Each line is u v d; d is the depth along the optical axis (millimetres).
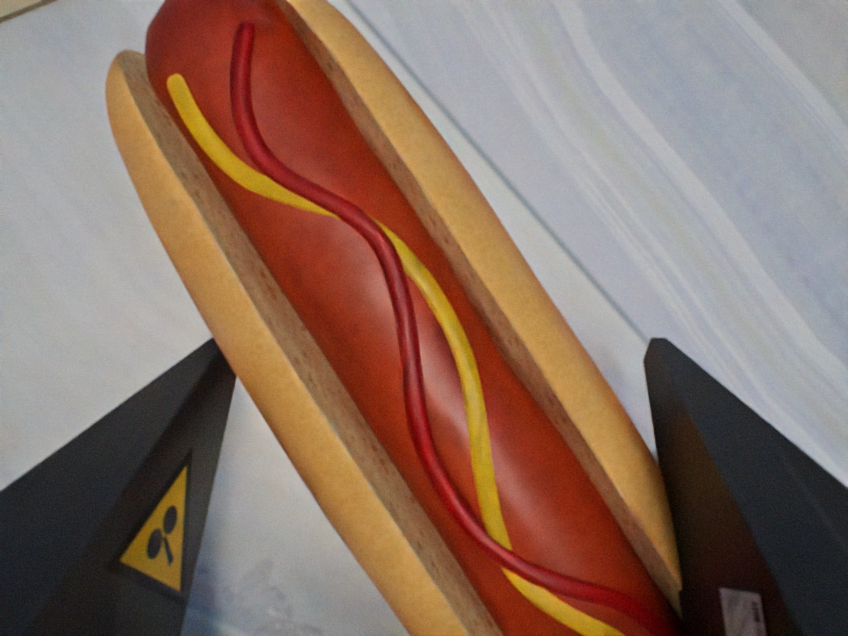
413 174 81
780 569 56
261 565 105
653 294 114
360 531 79
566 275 113
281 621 104
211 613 103
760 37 121
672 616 83
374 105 82
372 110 81
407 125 83
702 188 117
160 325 107
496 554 77
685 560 78
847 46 122
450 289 83
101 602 63
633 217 116
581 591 76
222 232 82
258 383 80
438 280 82
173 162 81
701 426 74
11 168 107
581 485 83
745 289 116
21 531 62
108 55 110
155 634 74
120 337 106
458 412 78
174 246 82
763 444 71
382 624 105
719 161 118
